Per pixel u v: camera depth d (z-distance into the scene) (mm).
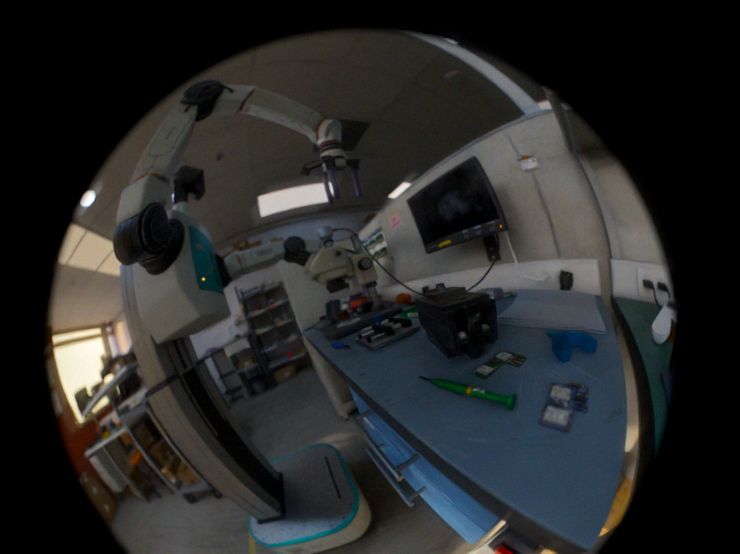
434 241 463
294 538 339
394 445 261
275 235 2546
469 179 260
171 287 228
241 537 436
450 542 340
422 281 790
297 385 2339
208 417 393
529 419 93
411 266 877
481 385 157
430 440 124
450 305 192
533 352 159
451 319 187
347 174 1815
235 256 559
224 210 1473
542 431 77
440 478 149
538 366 135
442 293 232
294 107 155
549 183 163
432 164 1770
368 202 2925
